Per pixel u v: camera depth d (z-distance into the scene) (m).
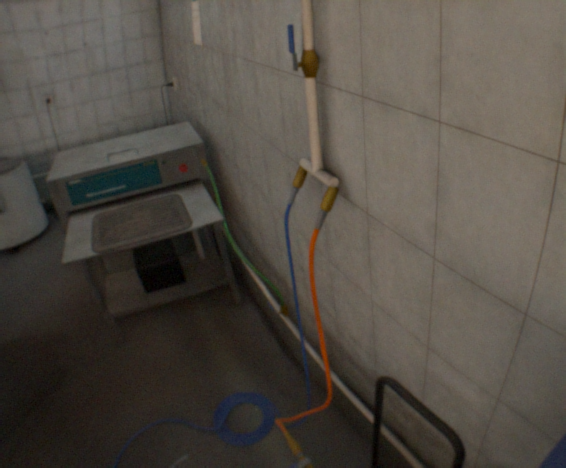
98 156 1.624
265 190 1.382
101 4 2.868
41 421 1.291
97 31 2.909
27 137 2.672
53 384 1.420
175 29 2.522
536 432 0.525
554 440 0.494
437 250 0.657
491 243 0.551
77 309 1.852
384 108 0.695
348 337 1.089
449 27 0.533
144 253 1.920
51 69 2.701
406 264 0.743
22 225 2.318
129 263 2.375
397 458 1.078
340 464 1.183
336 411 1.446
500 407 0.593
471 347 0.632
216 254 2.294
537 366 0.508
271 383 1.582
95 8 2.841
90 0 2.790
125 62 3.162
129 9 3.058
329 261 1.050
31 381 1.437
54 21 2.625
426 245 0.679
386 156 0.720
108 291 1.808
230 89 1.495
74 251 1.204
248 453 1.202
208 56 1.728
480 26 0.490
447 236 0.628
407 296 0.766
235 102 1.468
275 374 1.642
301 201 1.112
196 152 1.798
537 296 0.494
